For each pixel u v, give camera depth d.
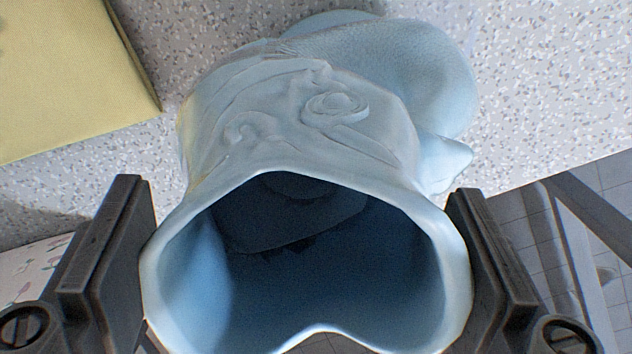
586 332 0.090
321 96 0.137
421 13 0.294
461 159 0.153
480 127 0.321
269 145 0.124
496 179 0.336
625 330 1.475
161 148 0.338
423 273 0.128
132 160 0.343
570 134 0.321
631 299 1.428
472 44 0.299
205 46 0.308
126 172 0.347
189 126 0.166
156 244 0.112
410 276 0.141
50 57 0.297
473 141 0.326
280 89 0.150
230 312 0.141
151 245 0.111
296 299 0.159
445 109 0.185
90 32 0.288
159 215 0.361
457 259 0.100
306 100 0.141
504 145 0.326
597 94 0.309
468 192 0.119
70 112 0.311
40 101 0.312
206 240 0.142
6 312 0.085
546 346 0.087
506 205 1.323
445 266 0.103
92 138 0.338
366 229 0.198
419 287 0.127
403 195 0.095
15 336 0.083
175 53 0.311
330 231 0.217
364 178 0.098
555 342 0.089
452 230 0.098
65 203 0.360
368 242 0.190
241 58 0.189
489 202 1.321
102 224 0.101
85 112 0.309
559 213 1.083
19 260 0.342
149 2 0.299
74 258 0.093
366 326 0.133
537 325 0.090
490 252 0.102
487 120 0.319
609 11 0.289
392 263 0.163
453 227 0.098
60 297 0.088
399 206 0.097
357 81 0.147
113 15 0.292
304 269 0.187
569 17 0.291
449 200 0.123
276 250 0.215
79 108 0.309
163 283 0.121
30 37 0.292
